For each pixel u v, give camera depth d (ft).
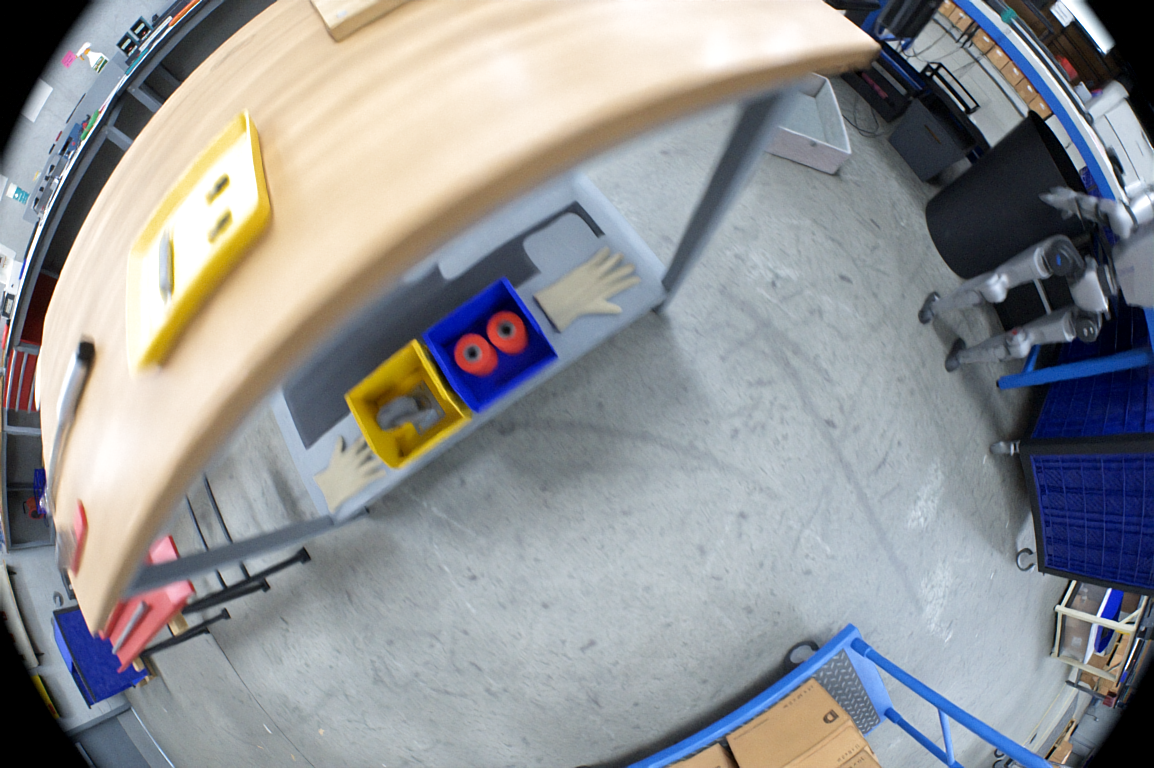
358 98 0.526
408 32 0.554
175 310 0.417
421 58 0.536
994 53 3.702
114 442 0.443
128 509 0.423
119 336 0.477
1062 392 2.352
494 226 2.926
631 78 0.518
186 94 0.607
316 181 0.501
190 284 0.413
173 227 0.493
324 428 2.728
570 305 2.821
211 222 0.487
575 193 2.959
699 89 0.553
